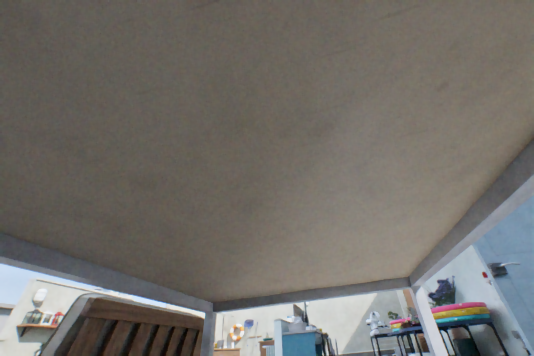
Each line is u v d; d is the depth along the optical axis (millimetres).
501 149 342
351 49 210
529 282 1637
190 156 303
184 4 174
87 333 643
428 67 229
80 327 654
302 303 9097
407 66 227
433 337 855
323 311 8771
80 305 674
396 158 339
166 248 539
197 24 185
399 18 193
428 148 327
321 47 206
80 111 239
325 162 334
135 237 480
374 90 246
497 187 408
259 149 303
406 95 254
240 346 8818
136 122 255
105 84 218
